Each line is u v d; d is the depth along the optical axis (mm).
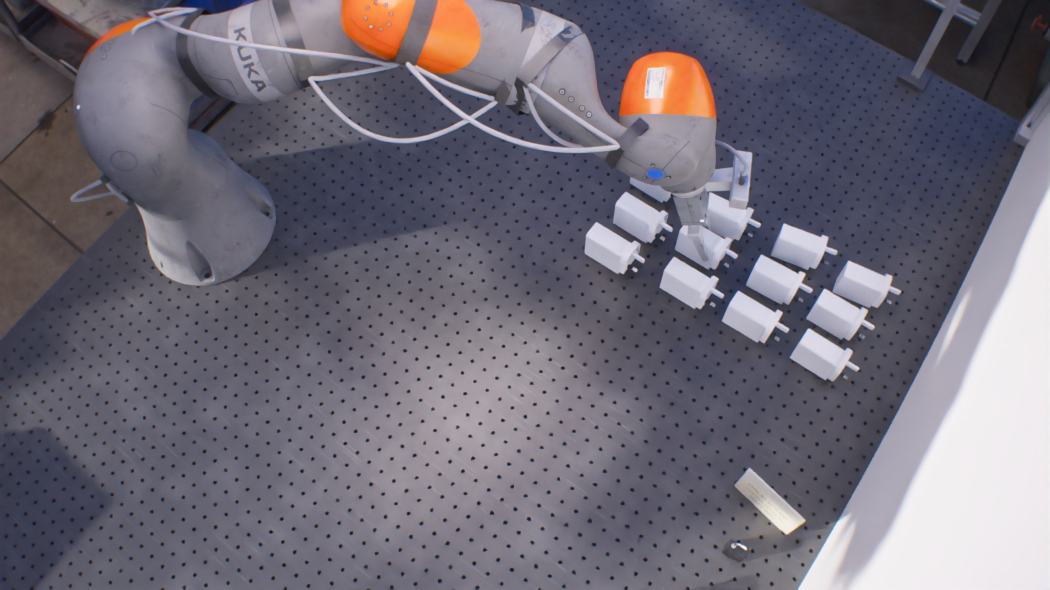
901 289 1395
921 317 1373
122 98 1065
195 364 1350
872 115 1571
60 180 2618
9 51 2913
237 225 1377
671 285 1368
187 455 1277
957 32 2870
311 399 1320
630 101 1092
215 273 1400
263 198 1453
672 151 1063
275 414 1309
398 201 1491
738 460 1264
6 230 2532
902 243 1437
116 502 1240
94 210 2559
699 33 1671
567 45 1054
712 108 1093
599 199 1486
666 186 1195
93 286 1420
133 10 2145
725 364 1338
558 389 1323
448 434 1291
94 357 1357
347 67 1641
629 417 1300
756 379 1325
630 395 1317
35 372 1344
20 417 1305
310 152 1545
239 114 1596
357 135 1561
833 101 1587
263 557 1203
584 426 1295
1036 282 899
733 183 1202
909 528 822
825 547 1178
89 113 1065
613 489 1248
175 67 1124
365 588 1183
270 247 1451
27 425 1299
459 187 1507
